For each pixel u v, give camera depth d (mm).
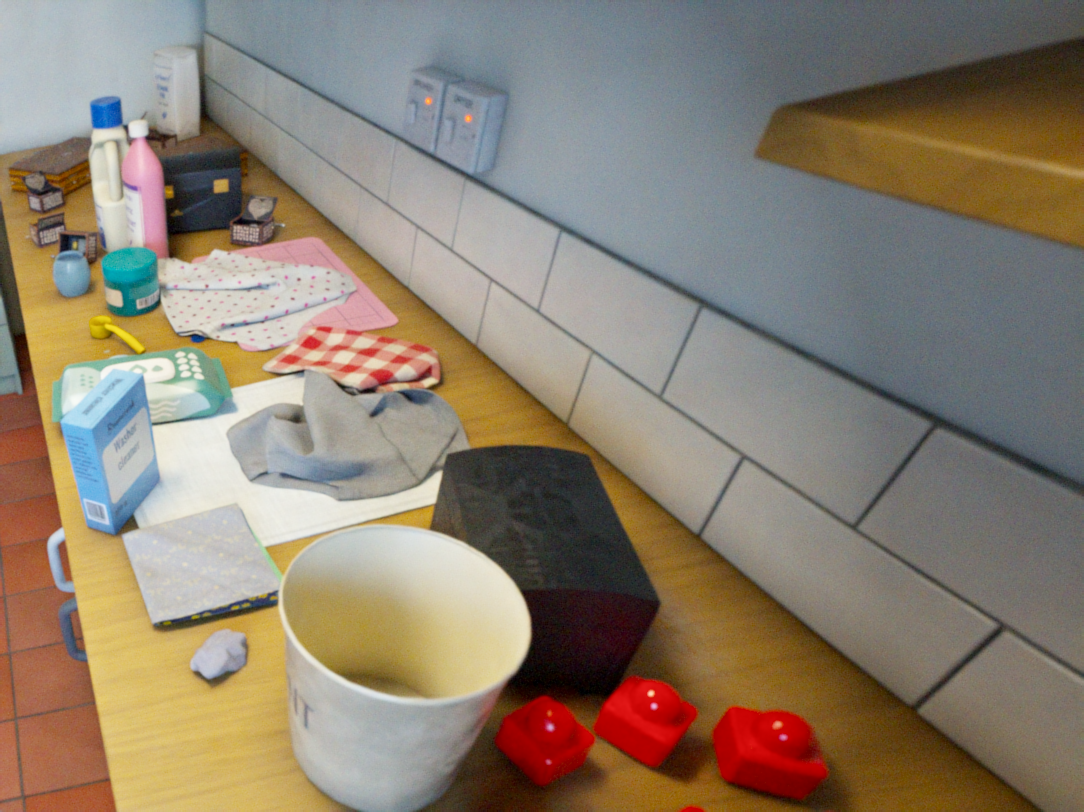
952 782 549
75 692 1800
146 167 1249
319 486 867
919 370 545
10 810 1597
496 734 603
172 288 1300
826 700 603
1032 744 523
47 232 1521
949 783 549
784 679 620
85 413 783
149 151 1251
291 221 1462
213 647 703
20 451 2572
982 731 548
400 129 1139
